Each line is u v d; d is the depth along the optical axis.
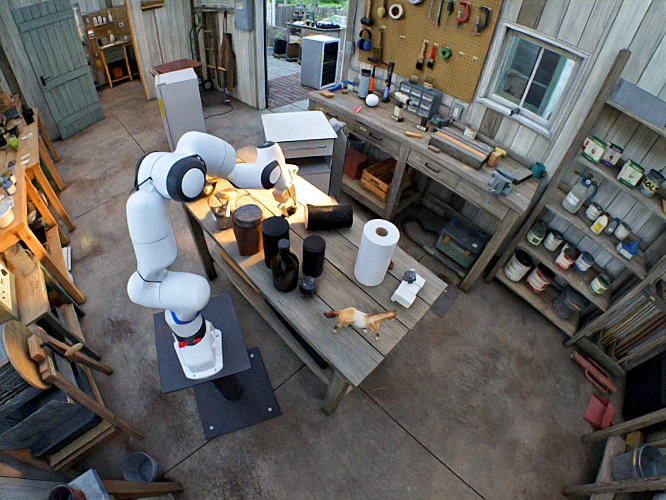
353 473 1.341
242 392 1.590
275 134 1.806
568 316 1.826
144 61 3.924
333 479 1.317
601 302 1.530
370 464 1.374
